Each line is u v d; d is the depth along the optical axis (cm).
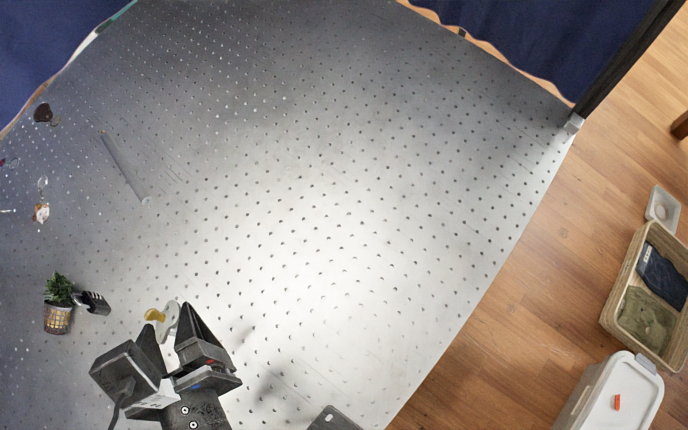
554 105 67.1
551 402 111.1
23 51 62.5
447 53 71.2
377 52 71.3
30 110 70.6
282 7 76.4
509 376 115.0
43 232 60.6
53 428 48.7
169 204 61.9
